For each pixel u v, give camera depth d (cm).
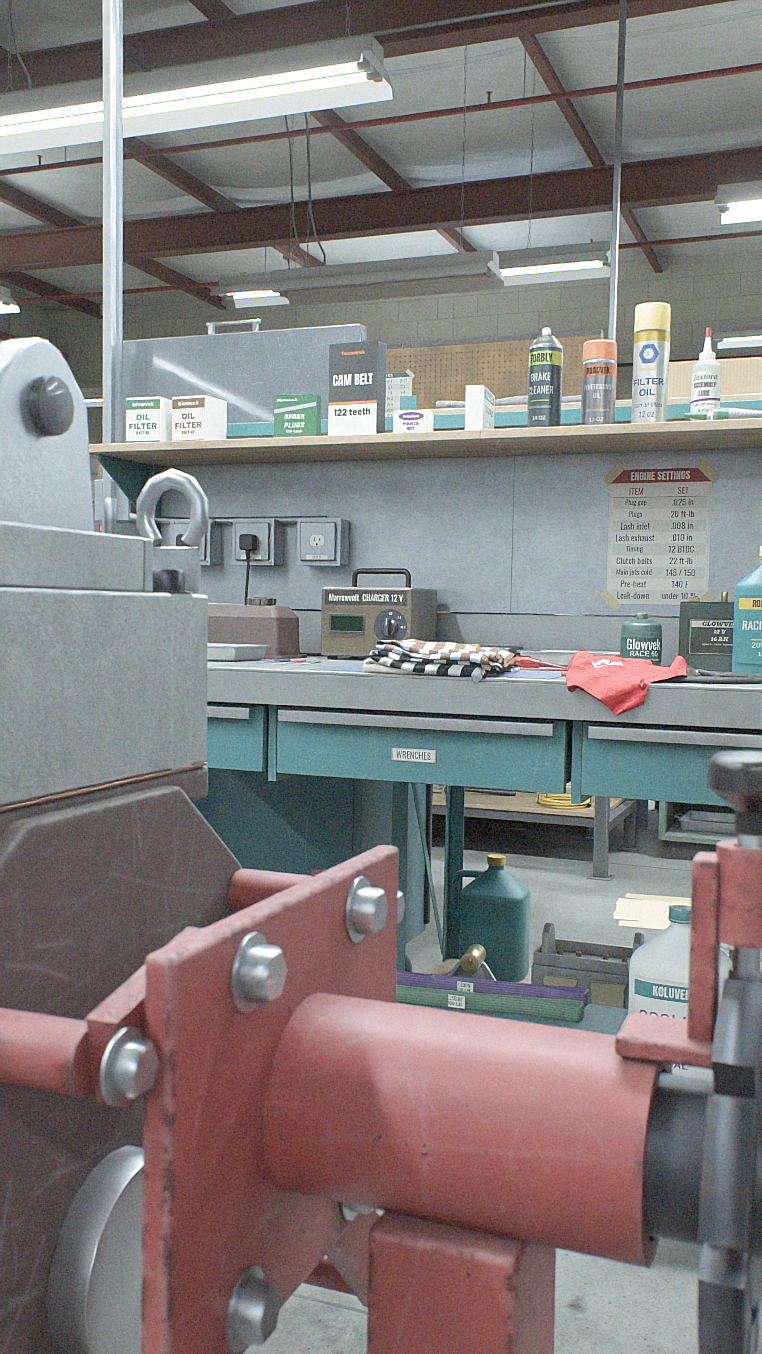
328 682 202.7
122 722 56.3
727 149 850.4
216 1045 44.2
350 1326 172.0
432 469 260.3
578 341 541.4
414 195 910.9
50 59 699.6
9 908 48.4
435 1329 46.3
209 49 662.6
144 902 57.6
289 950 49.7
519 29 601.0
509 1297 45.2
